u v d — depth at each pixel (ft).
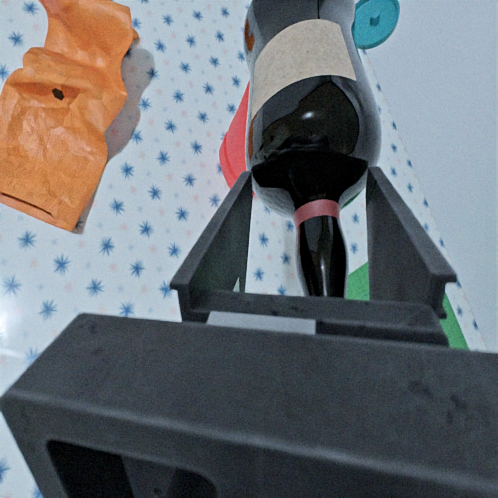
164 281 1.163
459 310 1.689
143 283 1.135
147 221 1.185
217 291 0.228
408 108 1.711
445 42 1.466
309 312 0.198
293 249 1.391
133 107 1.256
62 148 1.116
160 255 1.177
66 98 1.068
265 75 0.413
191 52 1.407
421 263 0.205
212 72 1.426
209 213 1.282
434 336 0.176
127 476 0.239
